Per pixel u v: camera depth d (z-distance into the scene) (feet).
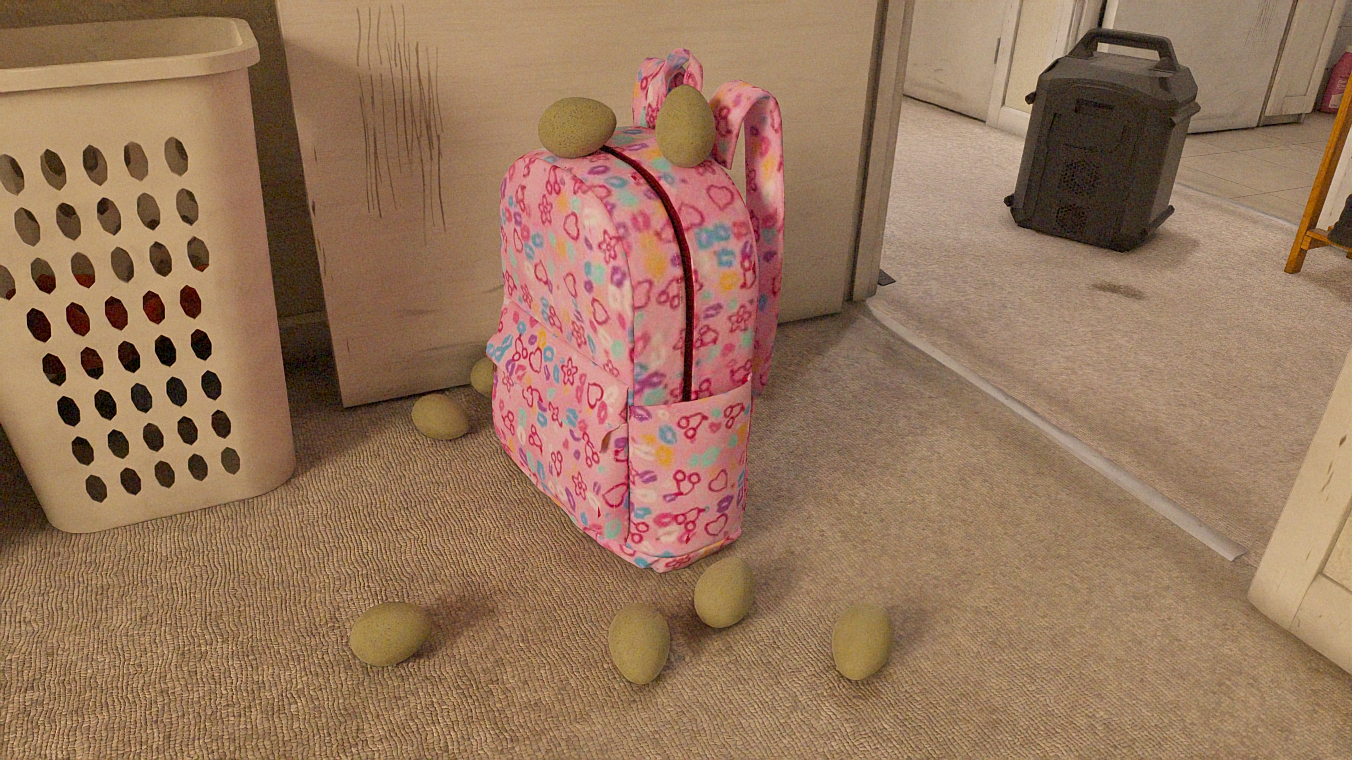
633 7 3.976
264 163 4.200
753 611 3.186
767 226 3.198
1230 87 9.652
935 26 10.126
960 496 3.814
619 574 3.332
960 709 2.826
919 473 3.954
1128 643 3.089
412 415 4.013
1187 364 4.941
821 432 4.221
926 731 2.749
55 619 3.020
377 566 3.325
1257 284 6.010
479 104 3.874
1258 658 3.034
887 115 4.990
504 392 3.646
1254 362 4.990
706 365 3.092
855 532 3.586
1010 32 9.119
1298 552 3.064
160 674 2.836
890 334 5.146
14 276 2.862
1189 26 8.960
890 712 2.811
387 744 2.647
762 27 4.290
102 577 3.211
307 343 4.628
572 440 3.265
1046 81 6.266
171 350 3.649
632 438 3.085
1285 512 3.102
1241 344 5.187
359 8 3.499
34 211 2.797
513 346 3.540
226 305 3.222
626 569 3.357
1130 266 6.206
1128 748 2.704
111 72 2.672
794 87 4.513
